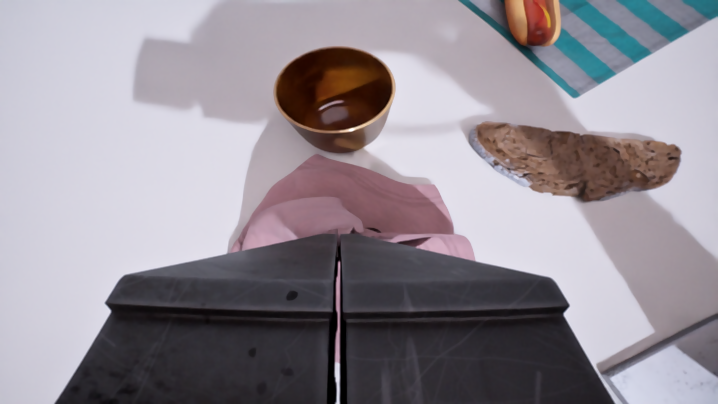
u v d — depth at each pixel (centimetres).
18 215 34.3
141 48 37.7
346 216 16.4
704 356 26.1
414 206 30.1
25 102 37.4
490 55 34.5
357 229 14.4
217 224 32.5
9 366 30.9
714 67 32.6
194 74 36.3
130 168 34.5
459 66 34.4
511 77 33.8
